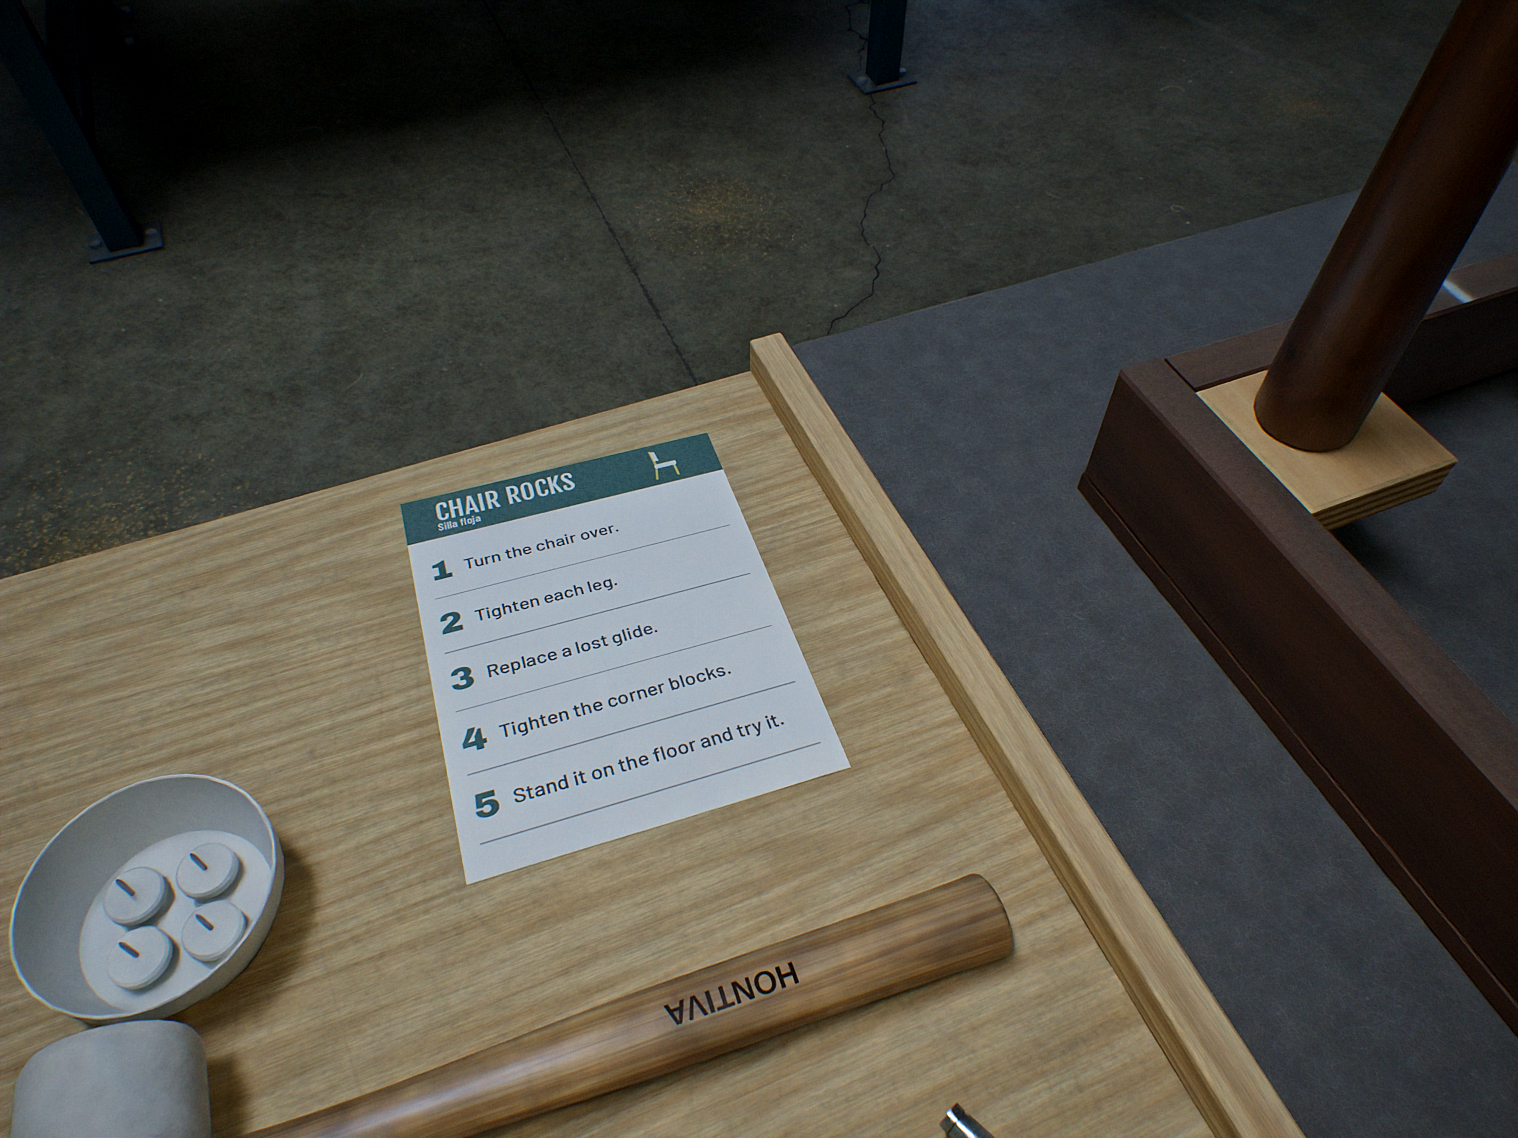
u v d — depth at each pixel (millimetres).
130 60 1924
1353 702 404
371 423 1362
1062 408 575
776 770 452
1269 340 490
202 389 1400
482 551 524
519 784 448
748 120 1803
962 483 542
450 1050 384
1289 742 446
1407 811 396
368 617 501
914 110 1823
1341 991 390
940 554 514
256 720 467
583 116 1810
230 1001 395
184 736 462
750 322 1483
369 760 455
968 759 456
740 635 494
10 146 1752
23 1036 387
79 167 1472
